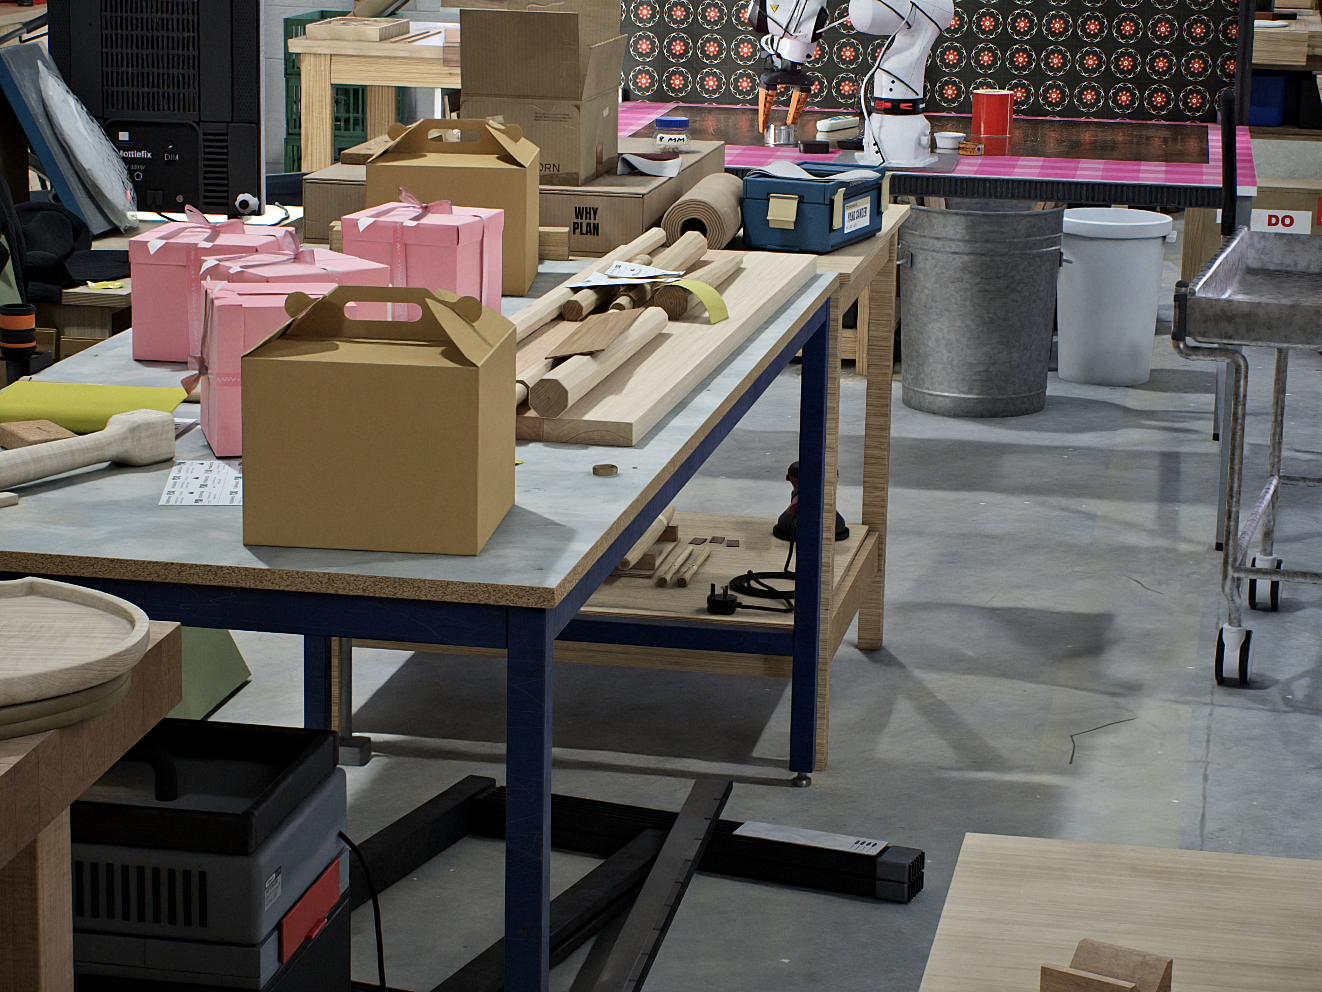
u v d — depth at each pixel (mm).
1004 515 7468
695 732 5729
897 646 6324
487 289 4668
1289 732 5807
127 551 3312
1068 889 2542
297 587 3253
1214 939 2439
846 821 5260
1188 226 10714
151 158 6822
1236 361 5776
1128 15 8207
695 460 4063
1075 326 9092
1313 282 6481
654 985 4532
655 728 5748
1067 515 7482
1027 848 2637
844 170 5681
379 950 3891
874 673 6130
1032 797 5405
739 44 8382
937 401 8626
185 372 4288
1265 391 9061
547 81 5389
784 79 7522
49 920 3048
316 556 3308
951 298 8532
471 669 6098
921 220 8538
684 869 4769
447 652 5610
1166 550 7162
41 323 6002
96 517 3458
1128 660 6259
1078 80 8263
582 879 4781
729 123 7977
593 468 3715
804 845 4928
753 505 7514
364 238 4579
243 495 3334
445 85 9211
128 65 6794
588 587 3435
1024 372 8607
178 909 3558
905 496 7642
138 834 3552
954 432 8401
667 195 5566
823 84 8370
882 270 6128
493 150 5038
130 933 3579
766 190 5492
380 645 5630
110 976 3592
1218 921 2477
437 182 4928
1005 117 7810
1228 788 5476
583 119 5418
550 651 3257
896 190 7064
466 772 5473
